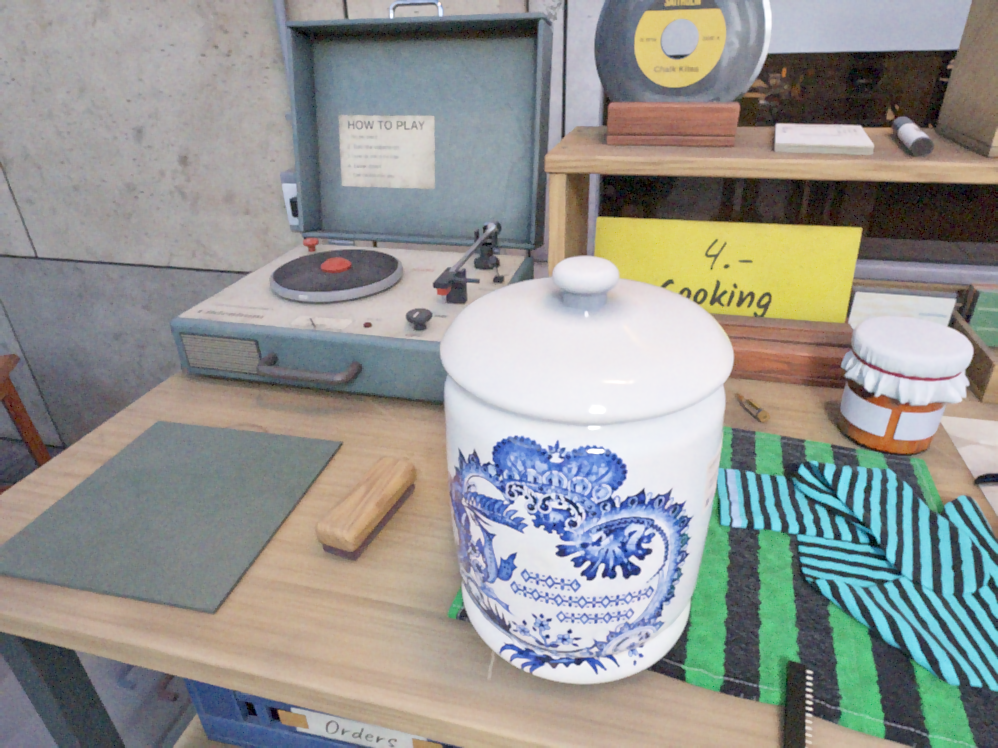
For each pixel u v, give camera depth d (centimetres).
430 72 89.4
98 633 44.1
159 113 135.3
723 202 192.5
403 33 88.9
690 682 39.2
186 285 155.3
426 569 48.2
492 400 30.6
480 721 37.6
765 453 58.8
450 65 88.4
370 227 98.2
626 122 66.7
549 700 38.6
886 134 69.1
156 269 155.4
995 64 57.4
